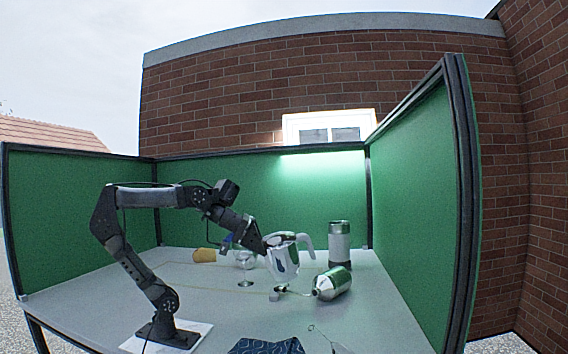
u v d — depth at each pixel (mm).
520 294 1256
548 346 857
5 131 4513
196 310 725
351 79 1484
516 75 1260
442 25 1360
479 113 1335
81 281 848
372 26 1450
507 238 1294
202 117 1655
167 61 1715
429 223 540
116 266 1101
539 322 998
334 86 1503
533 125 1177
